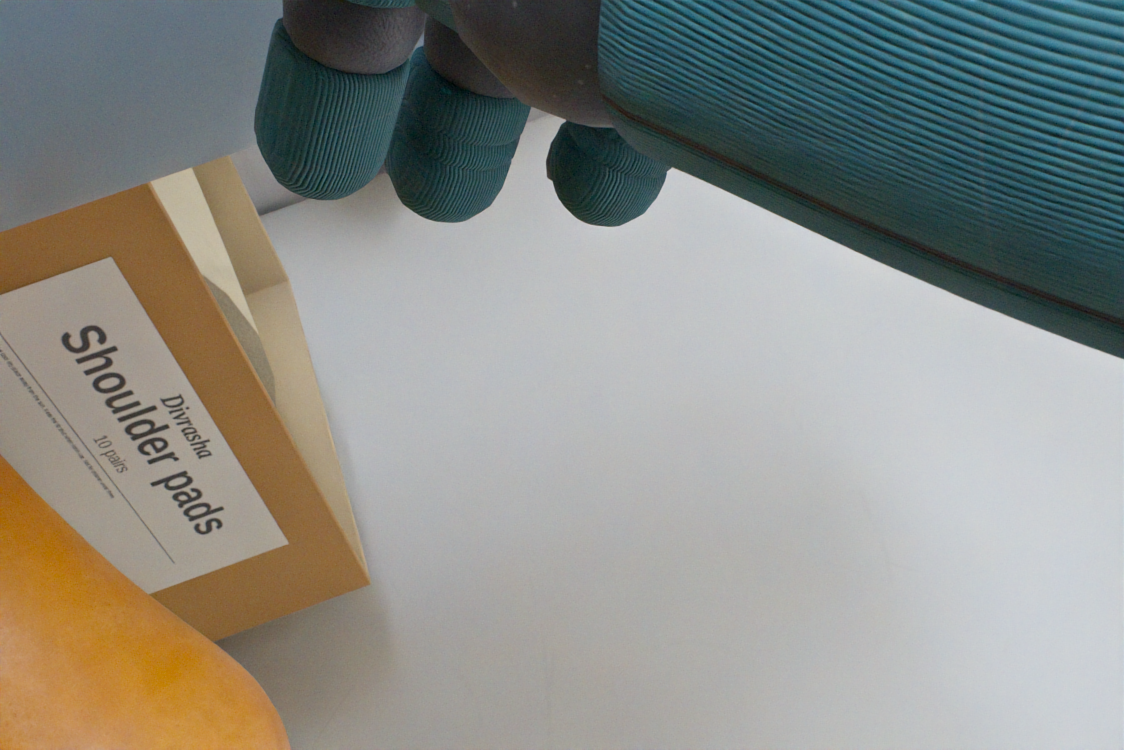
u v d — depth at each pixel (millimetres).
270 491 388
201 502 382
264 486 385
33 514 280
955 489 474
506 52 90
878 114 75
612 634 464
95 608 272
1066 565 451
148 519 381
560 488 502
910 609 451
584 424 517
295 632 486
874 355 513
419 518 505
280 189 614
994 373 499
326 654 479
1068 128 69
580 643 464
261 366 386
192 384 348
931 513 470
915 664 440
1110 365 492
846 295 531
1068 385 491
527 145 612
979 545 460
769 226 559
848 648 447
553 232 578
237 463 375
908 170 75
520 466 511
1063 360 497
